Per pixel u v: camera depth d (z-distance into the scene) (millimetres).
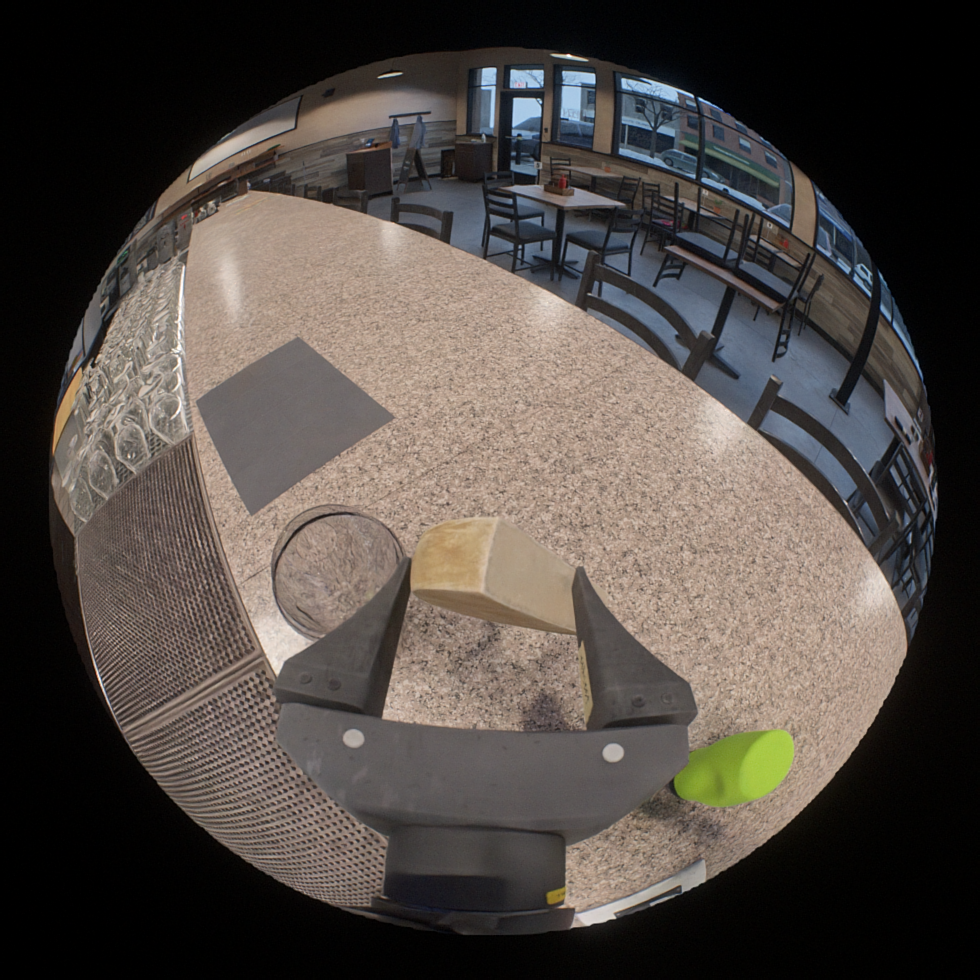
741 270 1821
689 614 400
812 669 342
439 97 4711
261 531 446
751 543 452
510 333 696
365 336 688
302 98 2867
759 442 563
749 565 434
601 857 243
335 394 590
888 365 2416
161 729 293
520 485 497
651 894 179
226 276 972
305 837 263
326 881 217
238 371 639
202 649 377
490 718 338
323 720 94
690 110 2339
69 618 766
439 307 750
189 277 1061
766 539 456
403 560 178
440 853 64
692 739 316
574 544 451
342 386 601
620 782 82
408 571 176
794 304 1887
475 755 90
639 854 239
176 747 289
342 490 485
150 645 366
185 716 323
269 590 402
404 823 74
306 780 306
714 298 3273
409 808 75
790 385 2505
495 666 369
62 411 1021
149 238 3210
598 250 2632
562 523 467
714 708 334
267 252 1063
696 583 422
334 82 2854
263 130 3170
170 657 361
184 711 328
